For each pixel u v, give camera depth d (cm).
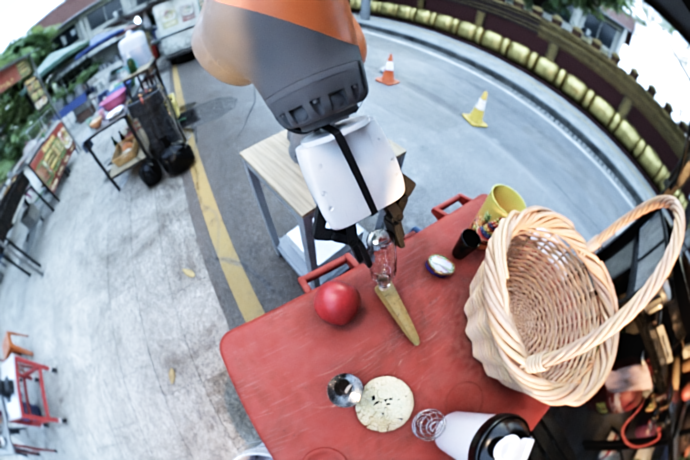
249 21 12.4
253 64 15.8
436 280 41.2
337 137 19.8
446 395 30.0
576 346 12.5
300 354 34.4
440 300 39.0
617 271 48.4
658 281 6.0
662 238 25.2
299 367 33.3
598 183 209.7
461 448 18.5
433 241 45.7
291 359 34.0
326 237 27.5
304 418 28.9
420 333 36.0
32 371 60.5
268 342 35.3
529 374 17.7
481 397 29.1
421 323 37.0
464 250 39.5
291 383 31.9
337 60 15.6
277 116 19.9
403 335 36.0
